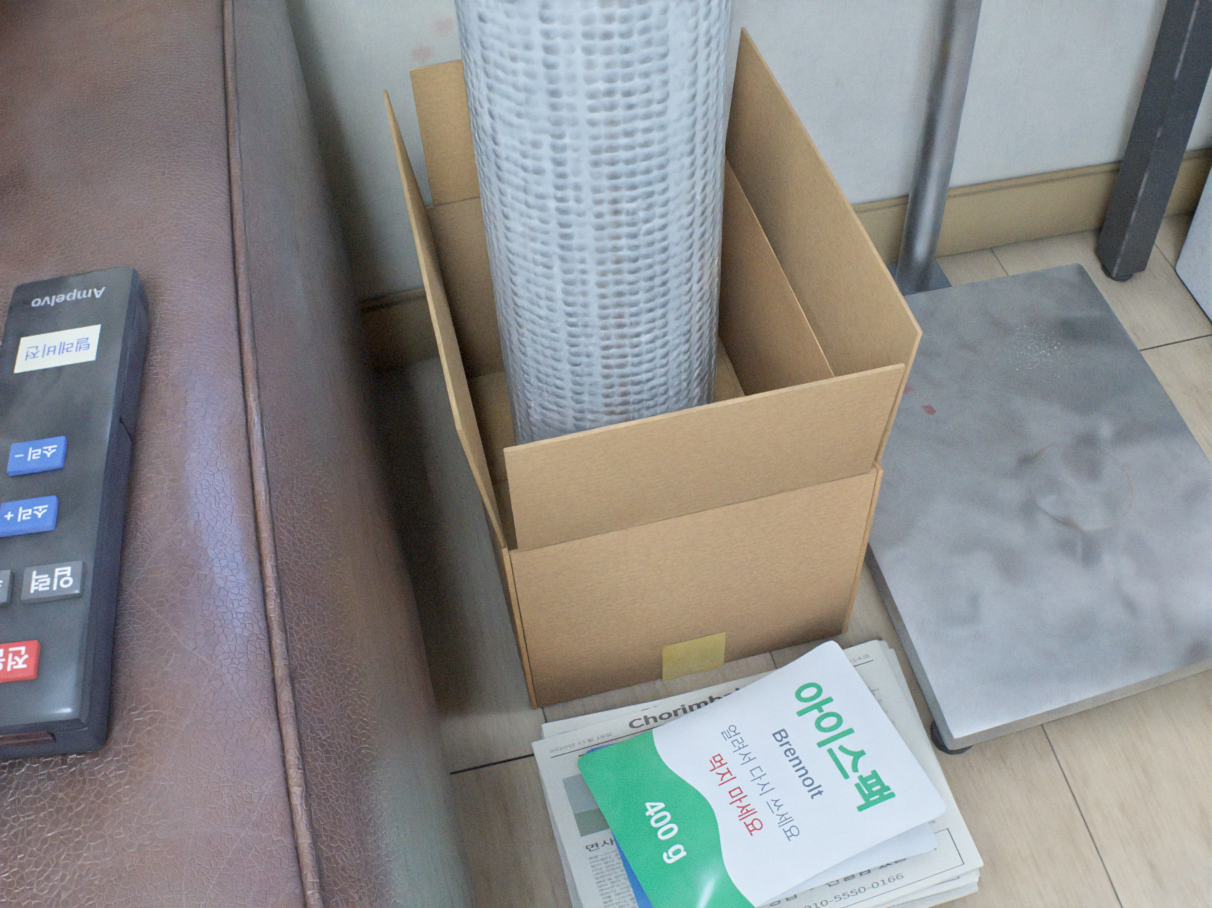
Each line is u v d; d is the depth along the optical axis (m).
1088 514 0.964
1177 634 0.896
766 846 0.790
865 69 1.056
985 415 1.028
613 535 0.809
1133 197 1.139
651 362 0.936
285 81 0.605
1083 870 0.868
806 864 0.787
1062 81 1.116
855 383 0.723
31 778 0.319
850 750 0.831
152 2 0.553
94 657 0.327
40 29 0.545
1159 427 1.015
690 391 0.997
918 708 0.956
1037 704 0.868
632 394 0.957
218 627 0.354
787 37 1.012
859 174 1.152
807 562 0.895
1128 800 0.899
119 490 0.365
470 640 1.006
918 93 1.091
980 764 0.925
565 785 0.870
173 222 0.457
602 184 0.794
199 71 0.526
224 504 0.384
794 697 0.857
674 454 0.741
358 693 0.390
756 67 0.917
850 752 0.830
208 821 0.315
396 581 0.689
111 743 0.325
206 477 0.387
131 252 0.444
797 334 0.941
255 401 0.417
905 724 0.888
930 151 1.024
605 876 0.829
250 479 0.398
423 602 1.029
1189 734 0.928
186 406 0.403
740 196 1.008
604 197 0.803
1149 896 0.851
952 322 1.092
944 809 0.810
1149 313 1.201
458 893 0.584
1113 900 0.852
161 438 0.392
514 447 0.694
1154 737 0.929
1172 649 0.888
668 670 0.967
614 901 0.818
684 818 0.806
